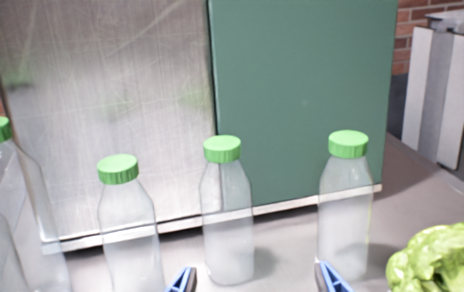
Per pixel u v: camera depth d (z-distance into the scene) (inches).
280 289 22.85
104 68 21.93
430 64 77.98
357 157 20.36
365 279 23.16
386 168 33.57
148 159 24.39
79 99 22.22
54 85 21.67
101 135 23.22
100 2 20.72
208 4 22.10
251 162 26.04
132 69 22.28
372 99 26.36
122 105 22.87
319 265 6.83
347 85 25.58
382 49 25.23
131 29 21.52
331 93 25.54
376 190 29.15
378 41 24.97
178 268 24.73
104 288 23.62
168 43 22.21
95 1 20.65
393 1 24.25
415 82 82.94
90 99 22.36
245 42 23.14
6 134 18.16
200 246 26.37
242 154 25.68
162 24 21.78
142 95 22.92
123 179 19.29
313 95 25.31
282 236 26.80
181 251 26.05
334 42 24.35
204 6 22.00
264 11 22.75
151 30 21.77
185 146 24.62
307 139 26.35
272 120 25.30
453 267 16.88
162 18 21.67
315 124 26.08
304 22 23.49
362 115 26.62
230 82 23.80
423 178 31.96
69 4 20.44
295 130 25.91
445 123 78.45
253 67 23.78
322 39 24.11
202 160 25.21
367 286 22.70
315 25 23.70
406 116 86.97
